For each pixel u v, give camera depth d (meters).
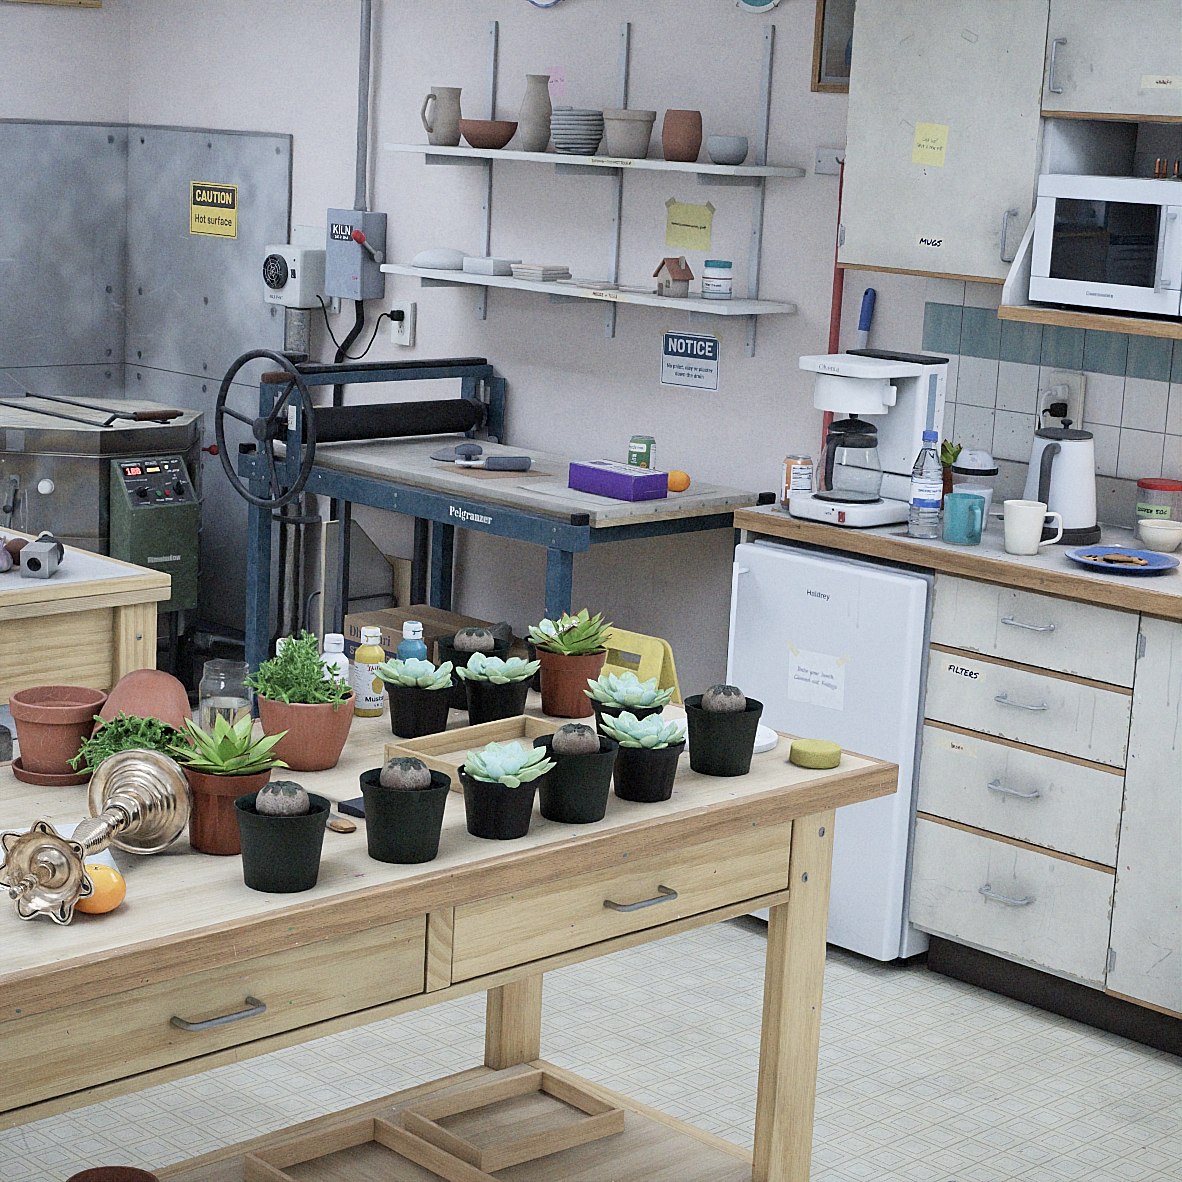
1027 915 4.814
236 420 7.438
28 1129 4.114
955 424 5.536
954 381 5.525
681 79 6.029
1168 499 5.036
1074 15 4.828
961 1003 4.927
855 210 5.267
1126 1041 4.764
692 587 6.180
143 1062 2.607
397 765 2.835
